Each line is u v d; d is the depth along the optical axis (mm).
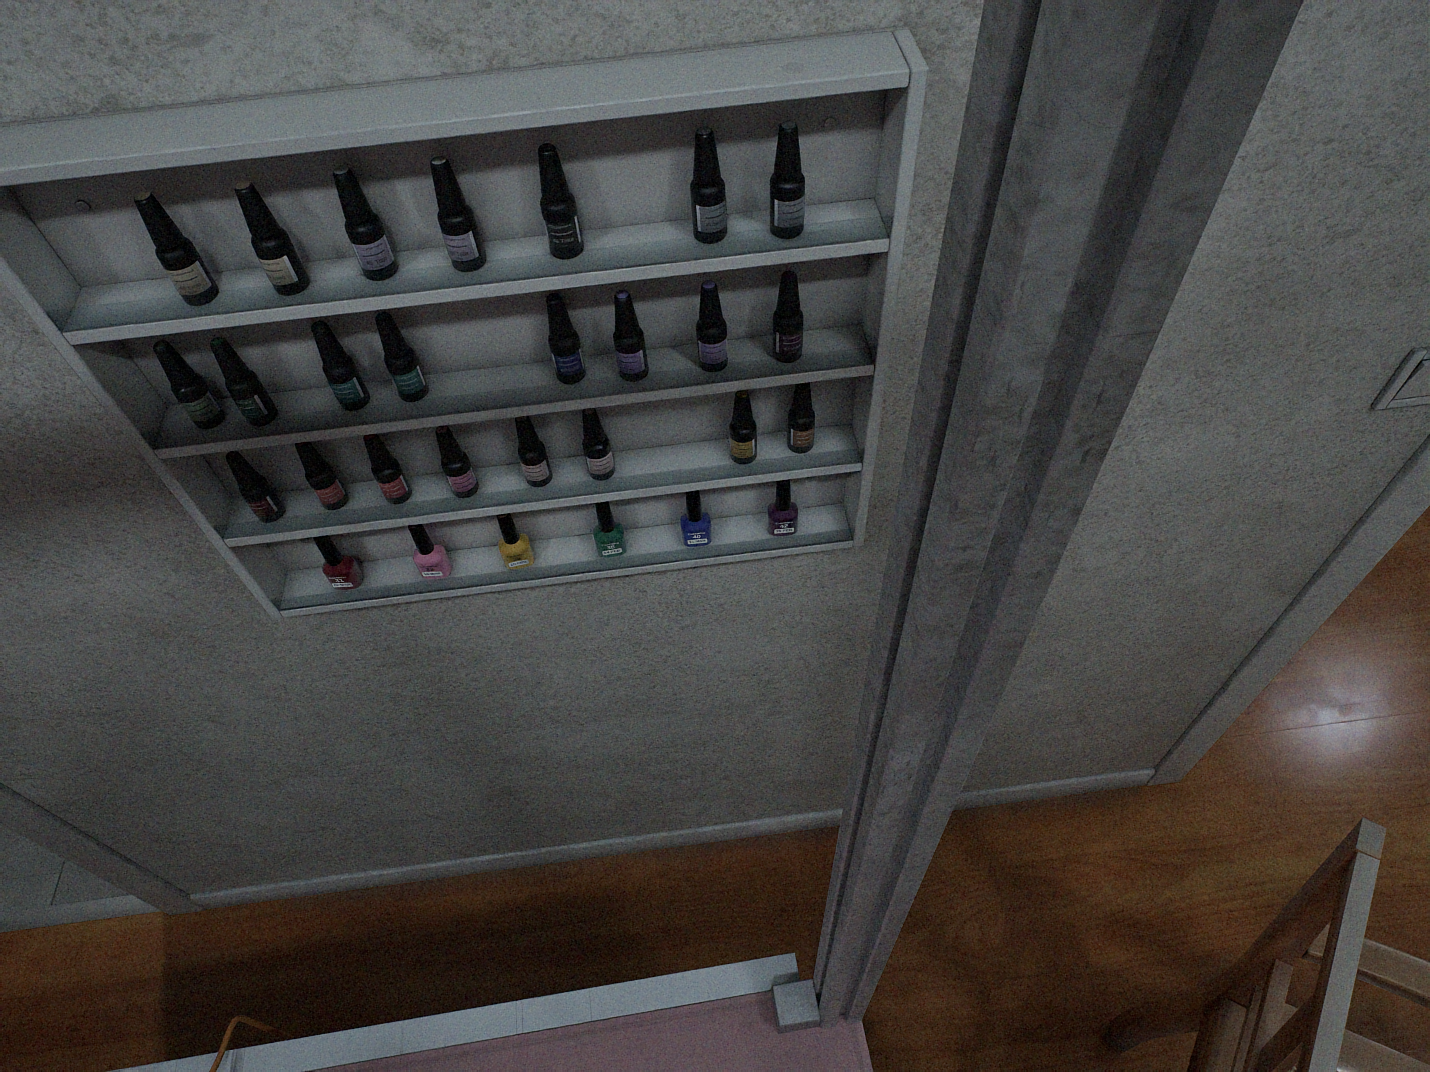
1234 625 1367
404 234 698
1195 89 166
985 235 214
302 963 1729
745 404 836
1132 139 182
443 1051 895
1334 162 749
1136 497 1084
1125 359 217
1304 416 1001
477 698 1281
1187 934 1684
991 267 202
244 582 924
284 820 1529
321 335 727
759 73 595
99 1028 1681
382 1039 906
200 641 1097
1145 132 181
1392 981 1004
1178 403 961
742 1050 883
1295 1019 908
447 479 869
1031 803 1838
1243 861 1754
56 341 676
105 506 900
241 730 1276
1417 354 932
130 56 584
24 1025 1690
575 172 674
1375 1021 1589
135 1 560
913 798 455
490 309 761
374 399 793
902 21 622
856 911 570
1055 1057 1581
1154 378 927
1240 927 1687
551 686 1278
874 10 614
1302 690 1951
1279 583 1283
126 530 930
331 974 1715
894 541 323
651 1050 887
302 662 1159
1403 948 1653
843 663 1322
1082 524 1115
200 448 775
